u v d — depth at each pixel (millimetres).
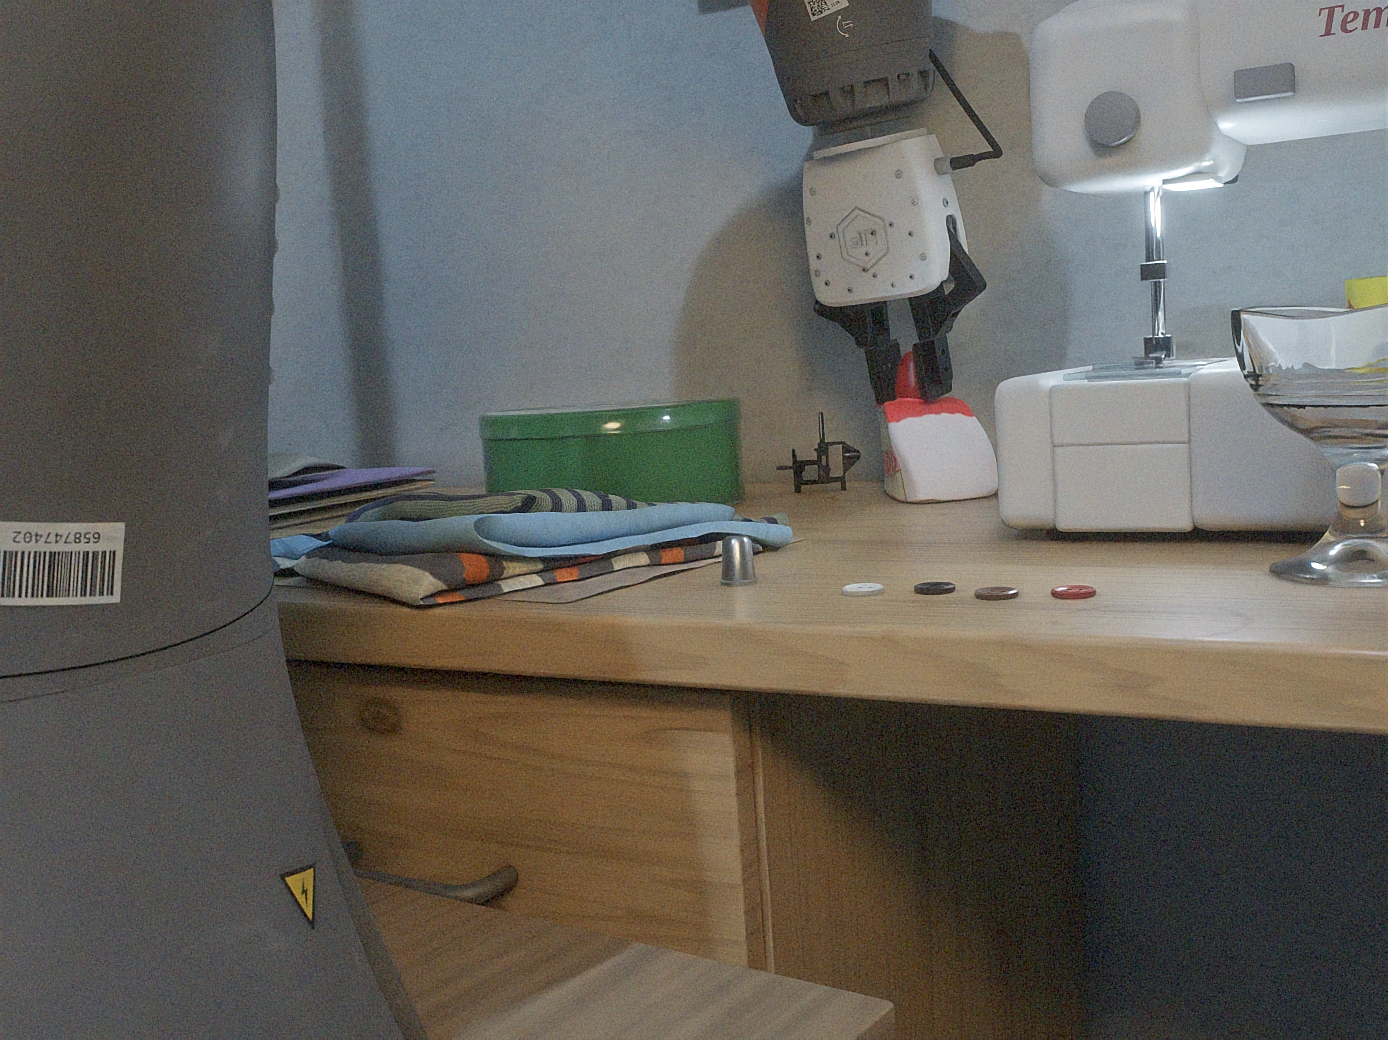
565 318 1266
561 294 1265
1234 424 682
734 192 1166
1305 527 675
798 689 577
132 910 372
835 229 957
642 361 1232
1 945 355
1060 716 1023
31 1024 355
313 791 448
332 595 728
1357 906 999
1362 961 1002
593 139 1227
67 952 362
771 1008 513
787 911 658
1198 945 1058
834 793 701
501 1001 533
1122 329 1026
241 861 400
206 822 392
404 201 1339
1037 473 734
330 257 1395
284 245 1423
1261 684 486
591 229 1240
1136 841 1071
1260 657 485
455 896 665
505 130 1271
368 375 1391
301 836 428
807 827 675
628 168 1213
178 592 389
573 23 1222
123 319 359
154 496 378
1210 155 720
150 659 383
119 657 376
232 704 407
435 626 669
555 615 634
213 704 400
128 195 352
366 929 475
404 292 1354
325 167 1383
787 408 1169
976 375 1085
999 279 1066
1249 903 1035
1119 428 710
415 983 554
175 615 389
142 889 375
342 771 741
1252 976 1041
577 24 1220
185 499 387
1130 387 705
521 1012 523
